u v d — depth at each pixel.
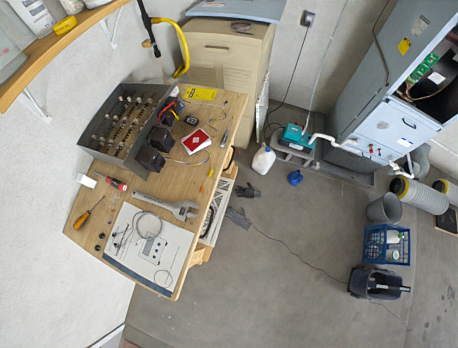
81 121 0.480
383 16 0.645
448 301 0.908
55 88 0.341
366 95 0.865
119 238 0.482
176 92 0.568
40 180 0.374
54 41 0.191
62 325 0.467
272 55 1.298
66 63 0.341
